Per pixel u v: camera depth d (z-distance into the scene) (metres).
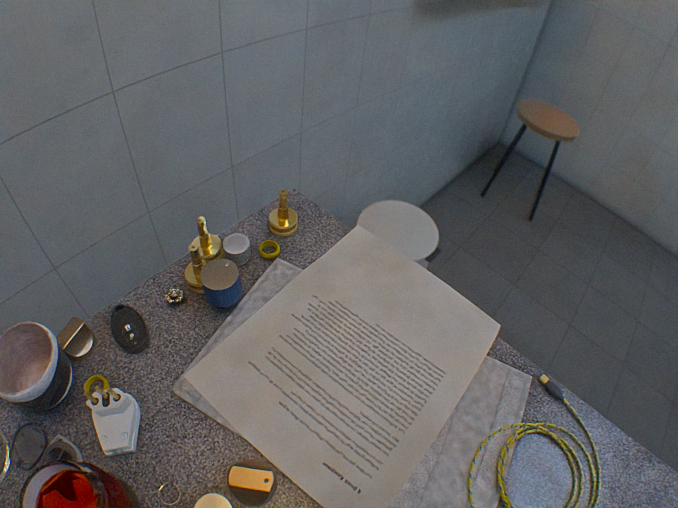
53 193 0.522
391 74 1.057
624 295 1.670
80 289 0.660
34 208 0.507
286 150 0.914
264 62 0.705
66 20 0.398
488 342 0.406
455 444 0.330
